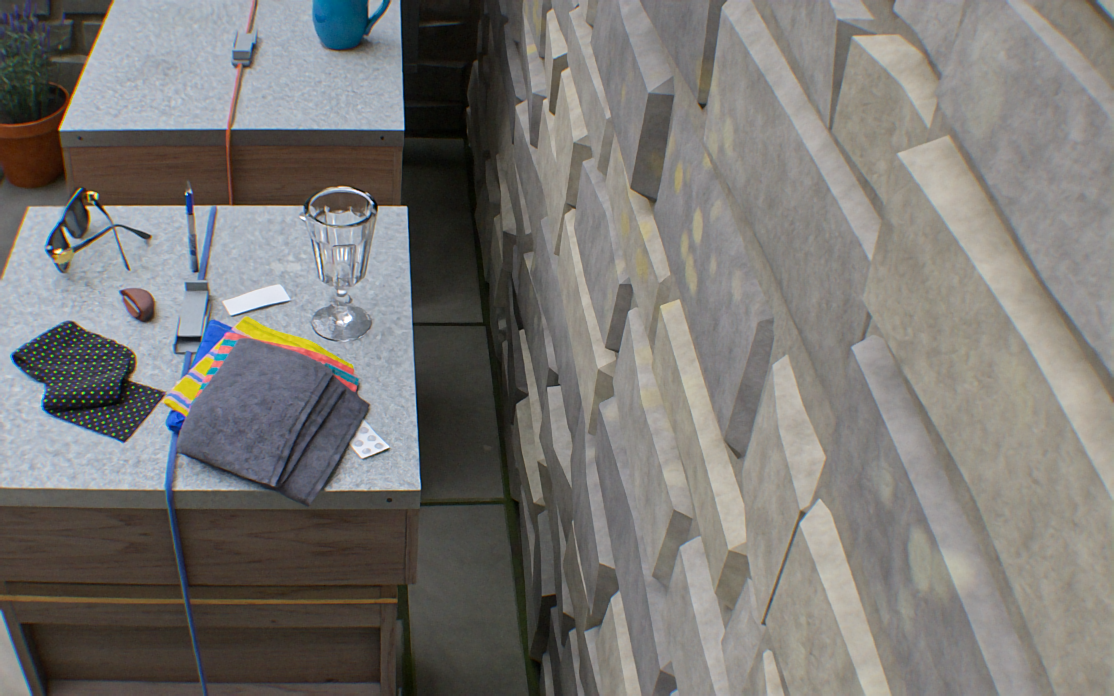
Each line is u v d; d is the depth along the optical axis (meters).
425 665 2.085
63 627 1.388
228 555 1.266
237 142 1.747
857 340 0.733
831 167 0.786
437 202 3.183
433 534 2.319
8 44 2.928
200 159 1.758
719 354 1.025
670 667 1.182
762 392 0.949
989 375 0.510
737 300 0.983
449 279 2.935
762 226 0.919
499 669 2.093
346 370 1.341
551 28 1.924
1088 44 0.453
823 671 0.706
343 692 1.499
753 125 0.934
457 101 3.395
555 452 1.813
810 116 0.833
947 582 0.541
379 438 1.277
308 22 2.015
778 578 0.835
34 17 2.912
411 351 1.391
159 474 1.209
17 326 1.361
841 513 0.720
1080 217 0.443
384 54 1.943
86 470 1.202
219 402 1.222
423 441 2.510
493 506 2.390
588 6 1.580
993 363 0.505
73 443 1.229
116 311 1.398
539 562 2.002
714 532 1.022
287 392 1.247
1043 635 0.468
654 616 1.230
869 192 0.741
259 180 1.792
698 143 1.127
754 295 0.954
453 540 2.312
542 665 2.009
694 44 1.094
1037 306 0.488
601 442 1.482
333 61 1.912
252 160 1.770
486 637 2.144
